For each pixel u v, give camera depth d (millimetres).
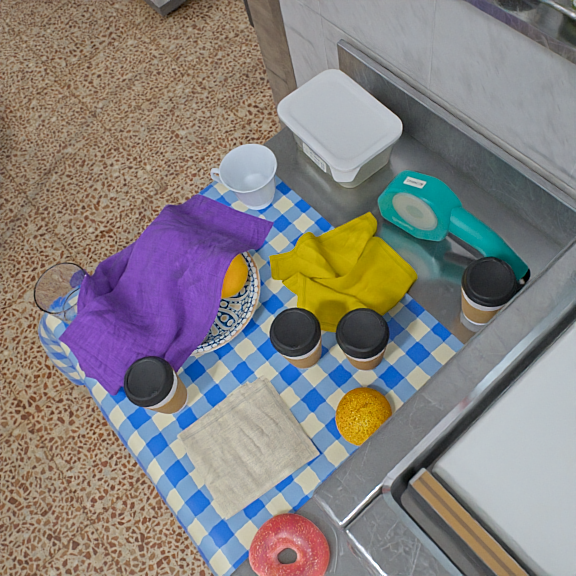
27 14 2649
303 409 780
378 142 854
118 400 822
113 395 810
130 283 863
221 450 768
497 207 866
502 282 703
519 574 469
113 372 788
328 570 693
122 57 2424
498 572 472
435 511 501
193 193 2060
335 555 699
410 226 839
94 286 825
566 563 488
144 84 2335
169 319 820
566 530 498
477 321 769
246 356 825
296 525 694
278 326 723
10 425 1786
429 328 801
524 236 839
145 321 830
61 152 2246
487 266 714
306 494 733
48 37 2555
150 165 2147
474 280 710
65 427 1755
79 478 1680
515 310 536
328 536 709
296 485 739
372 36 890
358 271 829
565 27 516
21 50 2546
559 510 505
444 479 533
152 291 839
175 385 739
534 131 744
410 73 875
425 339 795
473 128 842
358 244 855
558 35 514
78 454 1712
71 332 781
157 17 2498
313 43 1054
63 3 2642
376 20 854
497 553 478
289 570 678
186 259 810
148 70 2366
